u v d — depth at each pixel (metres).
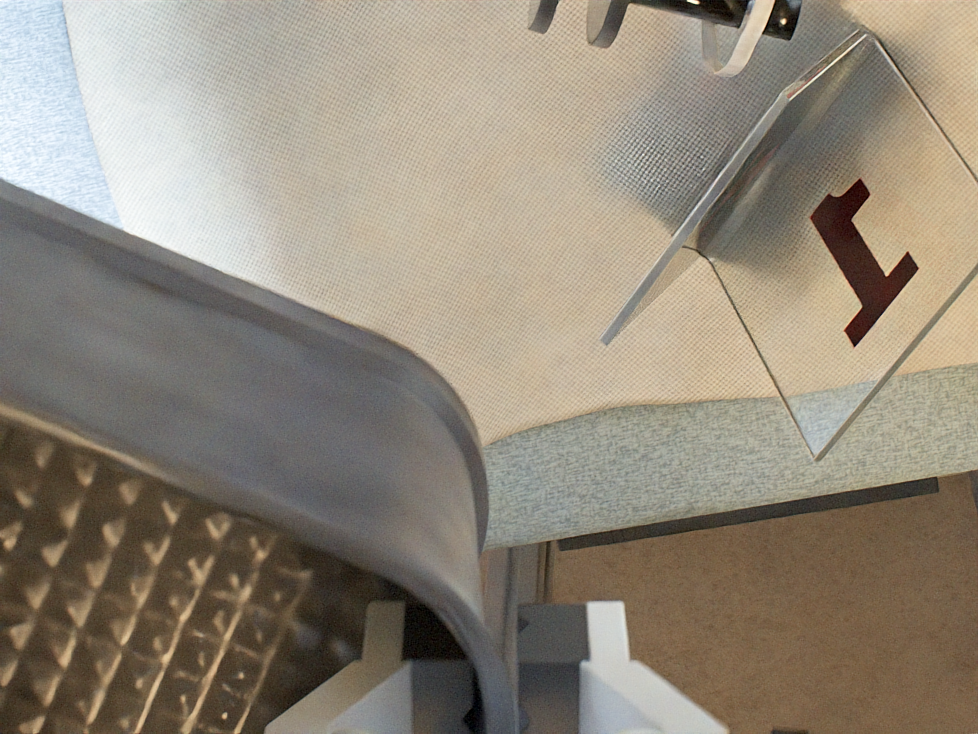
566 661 0.276
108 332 0.300
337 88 0.627
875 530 1.752
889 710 1.837
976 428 0.662
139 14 0.622
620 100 0.621
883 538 1.755
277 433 0.290
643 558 1.787
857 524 1.751
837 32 0.605
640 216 0.637
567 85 0.619
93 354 0.289
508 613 1.501
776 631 1.809
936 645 1.800
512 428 0.676
